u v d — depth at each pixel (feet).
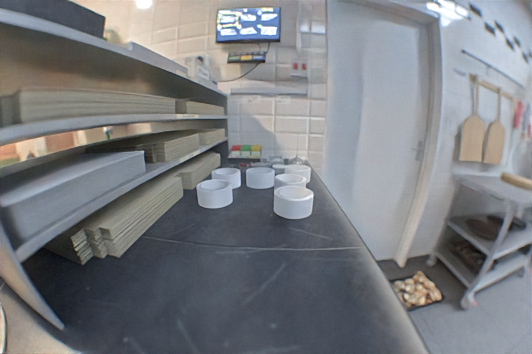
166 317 0.617
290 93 3.313
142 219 1.189
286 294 0.793
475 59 2.707
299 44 2.995
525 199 1.794
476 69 2.787
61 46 0.460
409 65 3.301
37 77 0.628
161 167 1.373
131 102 1.002
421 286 3.261
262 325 0.634
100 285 0.683
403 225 4.511
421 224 4.103
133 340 0.478
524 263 2.387
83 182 0.686
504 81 2.712
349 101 3.659
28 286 0.304
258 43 3.010
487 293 2.658
